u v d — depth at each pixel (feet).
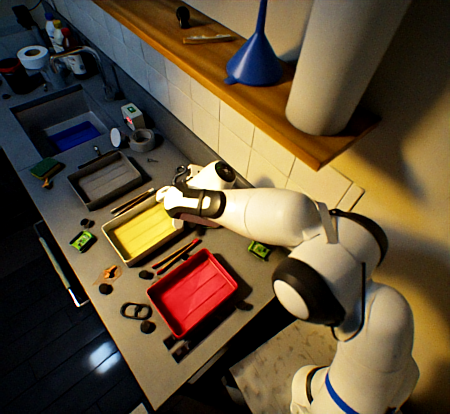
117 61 4.309
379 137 1.708
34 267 5.988
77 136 4.983
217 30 2.156
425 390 2.693
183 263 2.959
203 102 3.016
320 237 1.456
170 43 2.002
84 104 5.237
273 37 1.918
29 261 6.057
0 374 4.873
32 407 4.638
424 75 1.364
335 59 1.187
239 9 2.016
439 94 1.357
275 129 1.527
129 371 5.001
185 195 2.147
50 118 4.989
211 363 4.514
